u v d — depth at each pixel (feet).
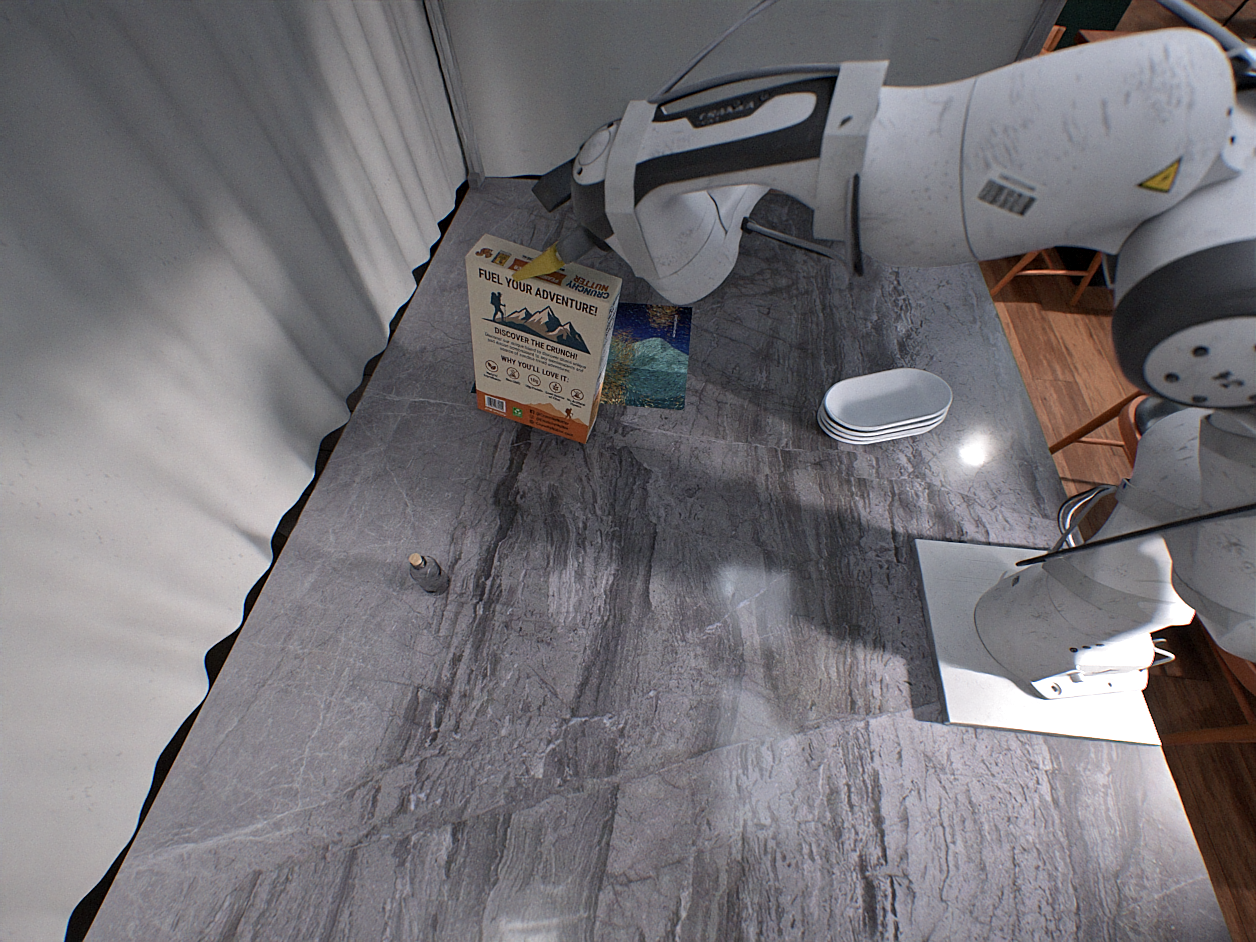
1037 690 2.367
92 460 1.899
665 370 3.536
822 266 4.136
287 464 2.874
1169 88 0.849
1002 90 0.988
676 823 2.171
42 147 1.706
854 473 3.095
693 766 2.282
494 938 1.975
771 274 4.083
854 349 3.644
